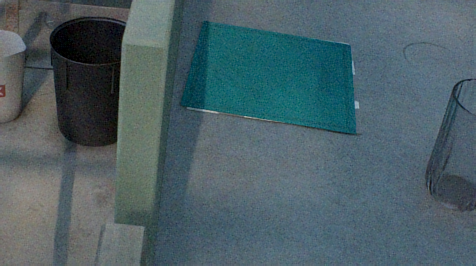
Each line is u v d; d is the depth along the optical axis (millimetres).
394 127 731
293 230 600
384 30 888
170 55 391
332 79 781
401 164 685
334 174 662
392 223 620
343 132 713
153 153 355
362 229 610
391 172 674
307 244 589
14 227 1710
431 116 755
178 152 659
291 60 800
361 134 714
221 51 797
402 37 880
